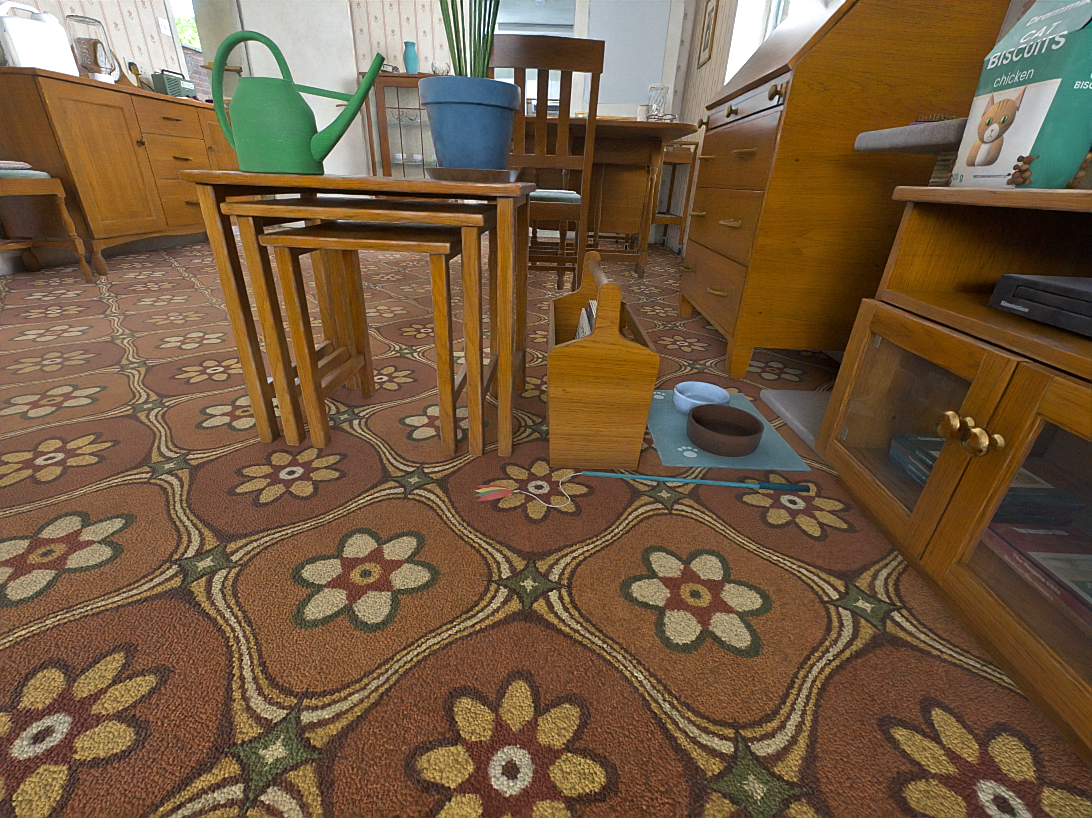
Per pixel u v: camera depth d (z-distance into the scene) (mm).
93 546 691
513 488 859
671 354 1570
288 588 635
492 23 839
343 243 767
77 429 988
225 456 918
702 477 915
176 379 1236
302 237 767
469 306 820
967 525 567
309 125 773
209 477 854
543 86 1535
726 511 822
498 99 832
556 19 6136
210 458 909
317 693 510
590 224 2942
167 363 1332
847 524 803
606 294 781
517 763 456
